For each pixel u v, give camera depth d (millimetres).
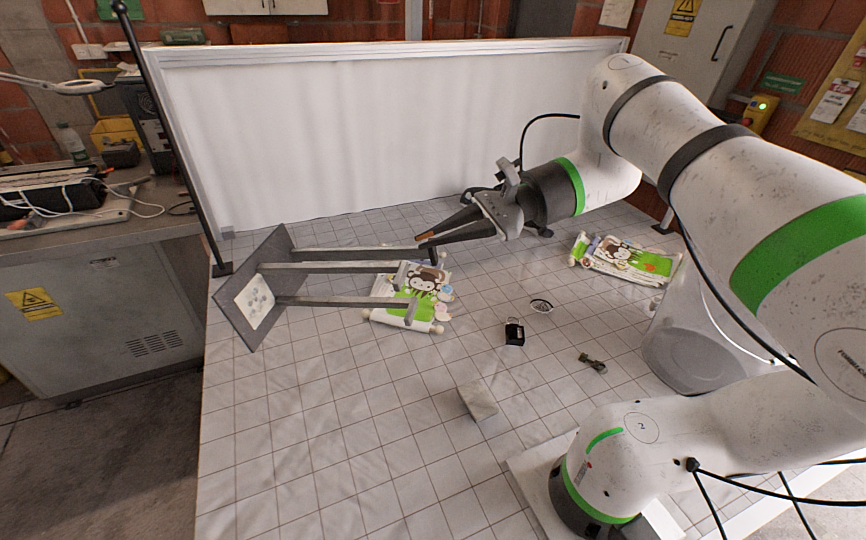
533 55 1412
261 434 790
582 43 1408
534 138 1633
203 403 841
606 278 1234
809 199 293
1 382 1803
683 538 670
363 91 1251
